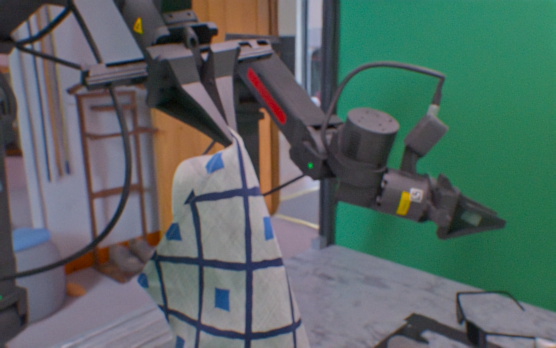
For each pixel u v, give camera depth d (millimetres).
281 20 9765
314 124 700
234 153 417
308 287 1083
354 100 1183
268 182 3743
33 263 2319
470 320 886
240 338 425
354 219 1251
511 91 957
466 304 1015
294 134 718
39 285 2343
